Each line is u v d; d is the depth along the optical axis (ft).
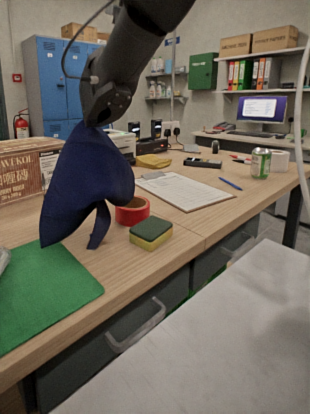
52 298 1.307
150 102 13.806
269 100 8.656
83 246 1.778
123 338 1.598
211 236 1.912
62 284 1.403
